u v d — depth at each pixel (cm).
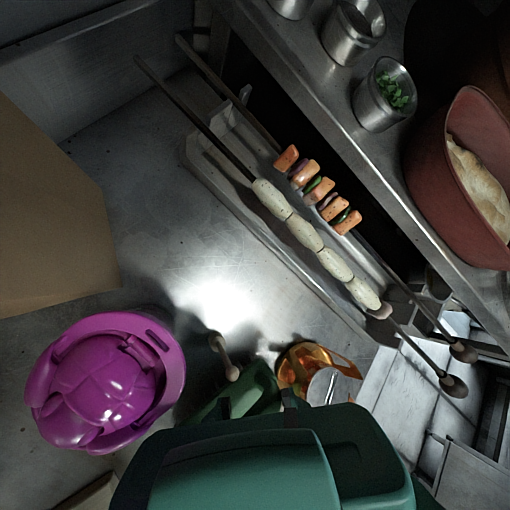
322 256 27.2
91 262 17.0
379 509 10.2
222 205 29.7
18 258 9.2
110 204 24.7
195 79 30.8
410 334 57.5
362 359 35.0
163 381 13.6
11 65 16.0
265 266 30.9
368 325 35.9
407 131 31.3
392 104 26.4
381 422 135.4
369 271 37.7
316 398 24.8
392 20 33.8
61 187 16.0
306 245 26.9
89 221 19.2
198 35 30.1
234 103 26.0
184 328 25.8
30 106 18.9
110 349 11.8
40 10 16.2
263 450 6.8
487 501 109.1
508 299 34.2
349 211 28.6
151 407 13.2
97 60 20.5
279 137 44.2
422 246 32.0
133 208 25.6
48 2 16.3
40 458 19.8
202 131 24.1
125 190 25.5
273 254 31.6
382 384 139.8
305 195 29.0
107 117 25.9
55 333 21.4
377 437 13.6
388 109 24.3
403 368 148.5
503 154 32.4
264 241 30.1
